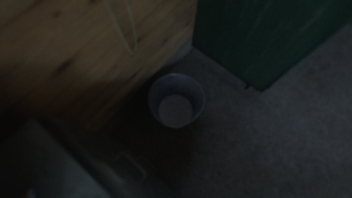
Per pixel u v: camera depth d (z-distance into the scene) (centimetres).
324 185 105.5
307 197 103.5
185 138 114.6
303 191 104.5
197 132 115.8
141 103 122.4
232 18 85.9
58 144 41.2
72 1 42.9
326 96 123.9
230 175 107.4
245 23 83.2
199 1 91.5
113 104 91.5
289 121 118.1
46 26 41.7
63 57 50.5
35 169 39.4
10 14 34.9
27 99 49.7
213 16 92.9
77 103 68.1
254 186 105.4
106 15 53.3
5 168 39.5
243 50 97.0
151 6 67.2
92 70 63.3
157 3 68.9
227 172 107.9
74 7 44.1
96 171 41.7
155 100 110.3
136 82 97.5
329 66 131.5
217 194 104.0
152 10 69.7
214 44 109.3
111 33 59.5
